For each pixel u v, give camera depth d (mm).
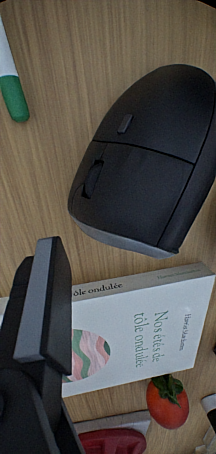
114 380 218
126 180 84
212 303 211
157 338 191
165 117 81
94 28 94
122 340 184
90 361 193
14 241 141
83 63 99
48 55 96
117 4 91
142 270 172
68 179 126
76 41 95
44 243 58
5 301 159
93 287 163
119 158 87
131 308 164
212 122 85
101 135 98
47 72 99
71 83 103
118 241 92
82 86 104
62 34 93
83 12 91
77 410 283
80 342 176
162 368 222
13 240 140
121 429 301
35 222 136
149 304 165
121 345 187
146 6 93
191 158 83
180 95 82
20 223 135
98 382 215
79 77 102
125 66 103
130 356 199
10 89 92
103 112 111
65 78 101
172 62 105
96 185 92
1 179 120
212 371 290
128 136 86
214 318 225
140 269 171
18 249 144
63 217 138
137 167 83
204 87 85
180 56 104
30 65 97
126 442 309
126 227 85
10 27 89
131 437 301
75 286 167
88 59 99
